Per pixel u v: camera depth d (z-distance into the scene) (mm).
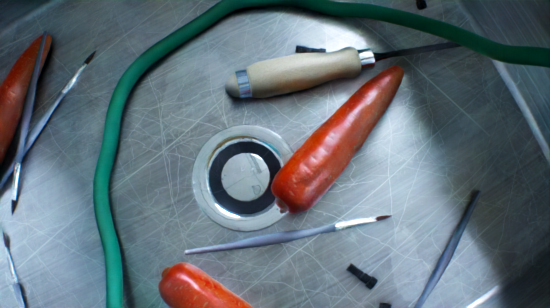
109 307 326
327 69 379
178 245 369
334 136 354
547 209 378
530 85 379
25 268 360
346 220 375
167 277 329
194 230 372
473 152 390
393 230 374
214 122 393
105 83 401
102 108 395
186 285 324
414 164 387
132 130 391
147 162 385
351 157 362
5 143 365
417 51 396
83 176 381
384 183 383
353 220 371
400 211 378
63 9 420
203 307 321
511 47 298
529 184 384
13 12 400
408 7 423
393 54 394
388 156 388
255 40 412
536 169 387
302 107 397
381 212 377
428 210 378
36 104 396
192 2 421
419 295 361
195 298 322
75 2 422
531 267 362
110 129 377
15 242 365
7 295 353
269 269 366
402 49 398
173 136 390
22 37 413
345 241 371
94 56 407
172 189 380
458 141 392
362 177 384
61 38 412
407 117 397
